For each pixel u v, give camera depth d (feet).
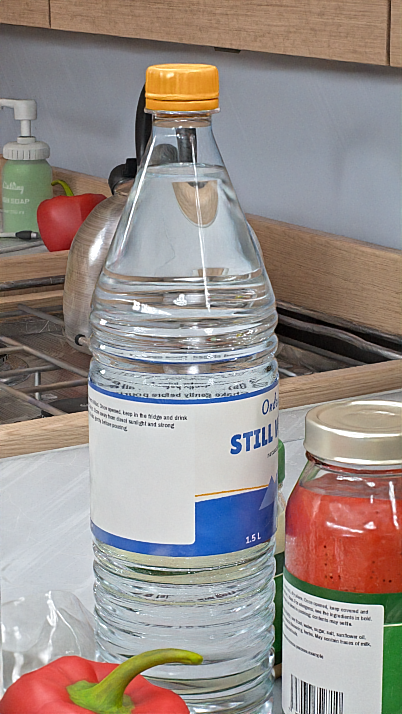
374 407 2.679
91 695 2.442
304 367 5.713
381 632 2.566
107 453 2.606
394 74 5.925
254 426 2.589
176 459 2.555
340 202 6.263
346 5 5.145
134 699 2.484
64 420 4.298
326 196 6.327
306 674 2.627
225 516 2.589
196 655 2.456
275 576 2.937
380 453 2.534
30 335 6.149
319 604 2.585
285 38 5.415
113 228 5.266
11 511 3.852
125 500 2.597
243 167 6.742
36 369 5.312
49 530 3.734
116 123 7.493
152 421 2.548
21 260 6.302
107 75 7.505
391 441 2.532
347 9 5.143
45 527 3.752
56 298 6.299
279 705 2.908
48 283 6.173
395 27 4.973
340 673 2.591
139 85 7.298
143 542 2.596
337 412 2.653
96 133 7.645
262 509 2.634
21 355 5.872
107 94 7.525
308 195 6.417
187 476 2.561
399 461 2.540
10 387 5.010
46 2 6.646
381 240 6.097
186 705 2.481
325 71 6.239
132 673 2.438
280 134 6.514
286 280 6.009
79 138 7.776
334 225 6.310
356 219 6.199
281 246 6.008
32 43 8.028
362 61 5.116
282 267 6.019
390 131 5.981
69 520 3.795
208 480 2.567
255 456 2.601
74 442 4.302
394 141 5.970
